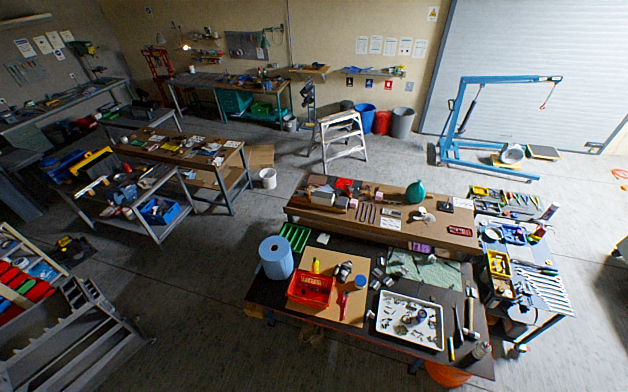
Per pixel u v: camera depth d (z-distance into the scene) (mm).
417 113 5385
